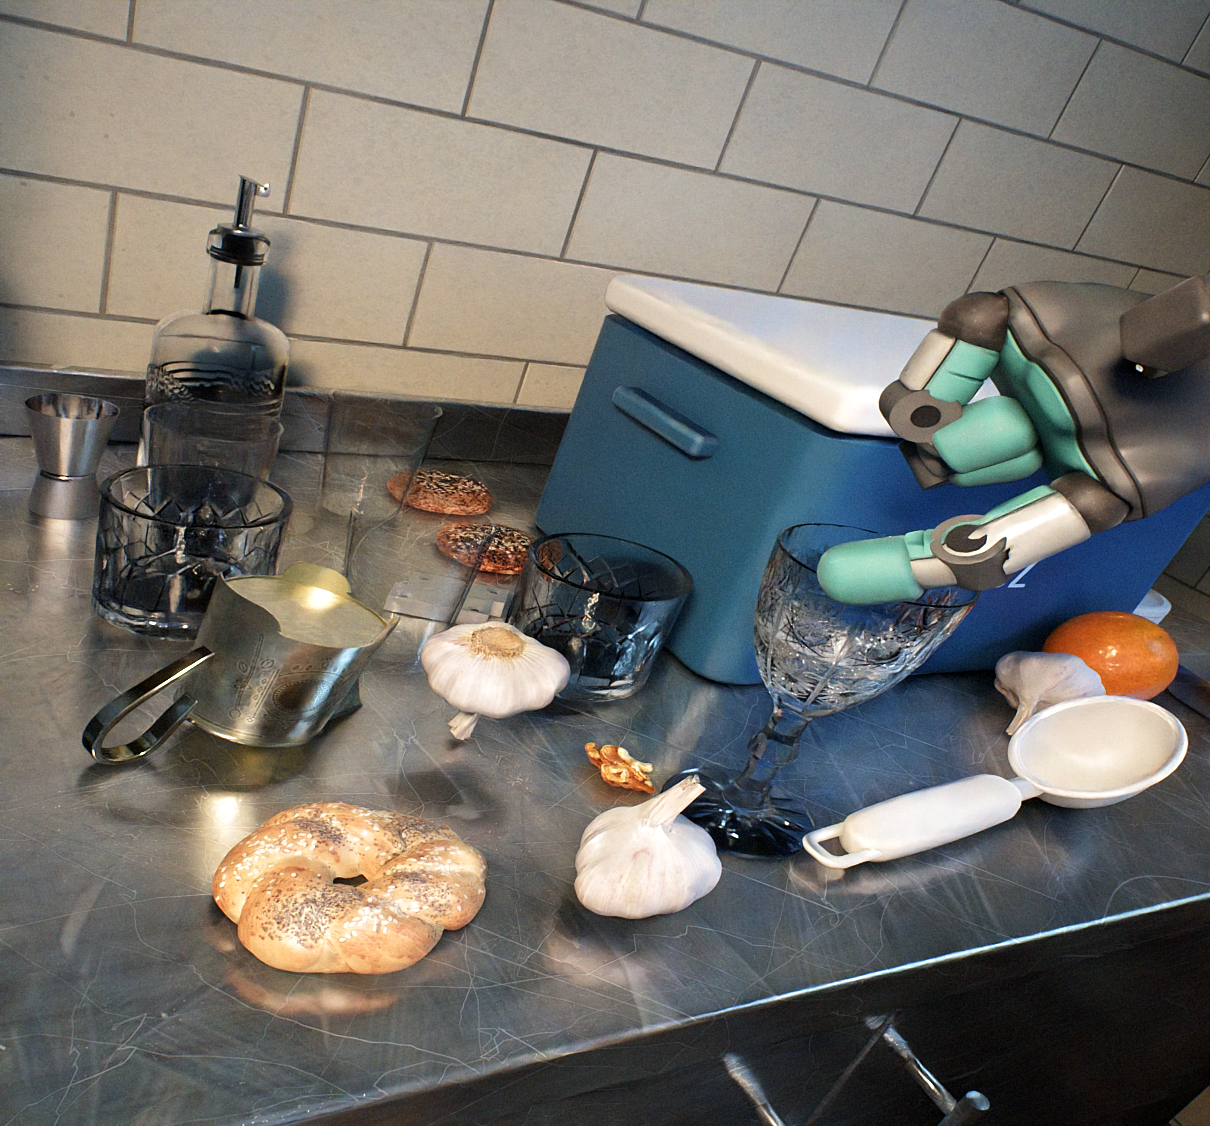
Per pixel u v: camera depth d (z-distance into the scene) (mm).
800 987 419
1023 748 591
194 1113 316
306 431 820
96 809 423
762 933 443
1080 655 689
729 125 829
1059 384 323
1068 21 893
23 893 376
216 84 675
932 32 849
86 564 597
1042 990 594
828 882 484
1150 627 690
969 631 694
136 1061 327
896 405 364
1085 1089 774
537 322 870
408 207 770
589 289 870
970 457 366
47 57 632
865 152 893
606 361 711
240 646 436
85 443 616
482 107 748
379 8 684
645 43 765
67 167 671
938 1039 575
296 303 782
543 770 514
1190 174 1055
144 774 448
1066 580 702
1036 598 701
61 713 472
